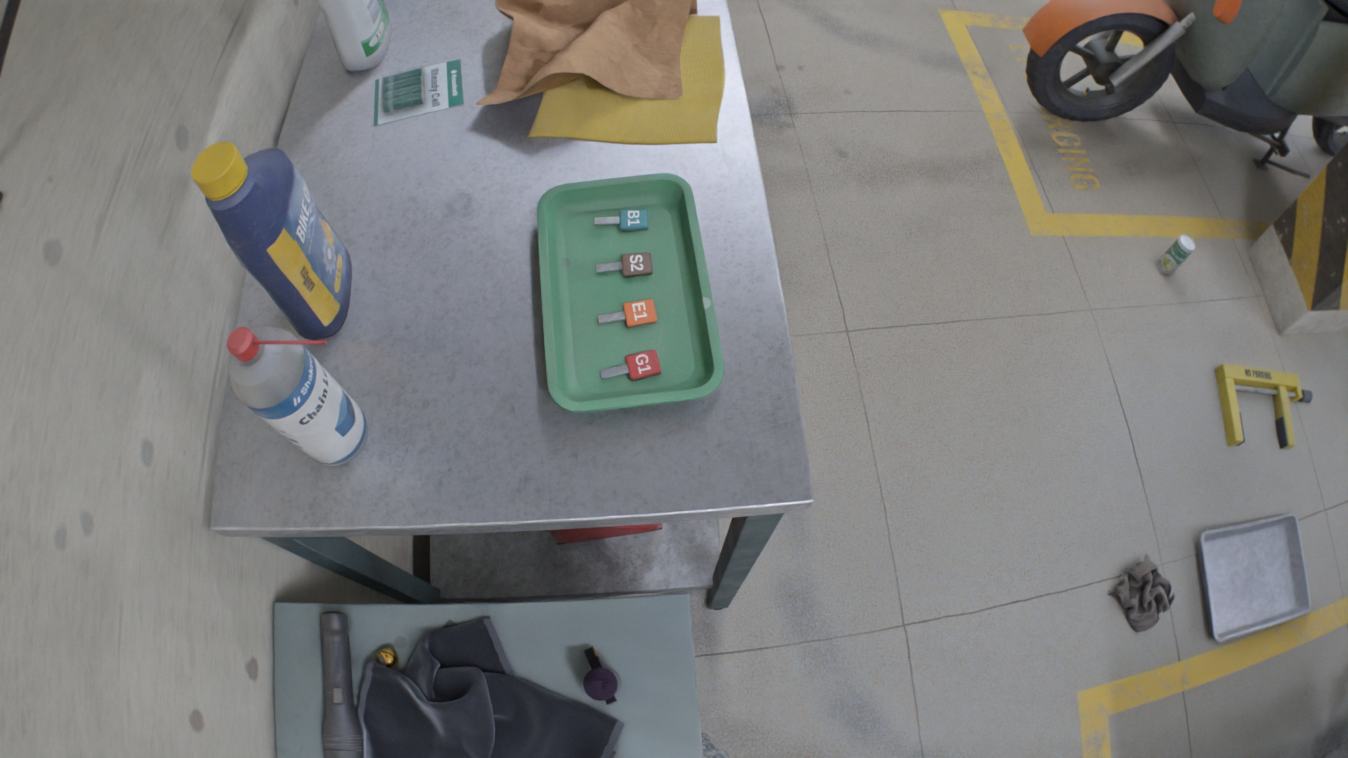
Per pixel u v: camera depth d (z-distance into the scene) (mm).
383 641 731
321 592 897
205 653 599
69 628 411
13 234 382
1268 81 1614
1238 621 1364
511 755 677
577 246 738
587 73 768
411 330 707
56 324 437
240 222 527
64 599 412
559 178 777
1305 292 1537
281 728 686
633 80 815
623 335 700
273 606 759
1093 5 1521
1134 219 1805
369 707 692
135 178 541
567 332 699
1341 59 1375
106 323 504
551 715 690
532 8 844
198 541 624
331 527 629
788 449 661
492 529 647
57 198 432
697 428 668
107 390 502
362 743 666
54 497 420
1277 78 1578
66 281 449
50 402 426
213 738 576
